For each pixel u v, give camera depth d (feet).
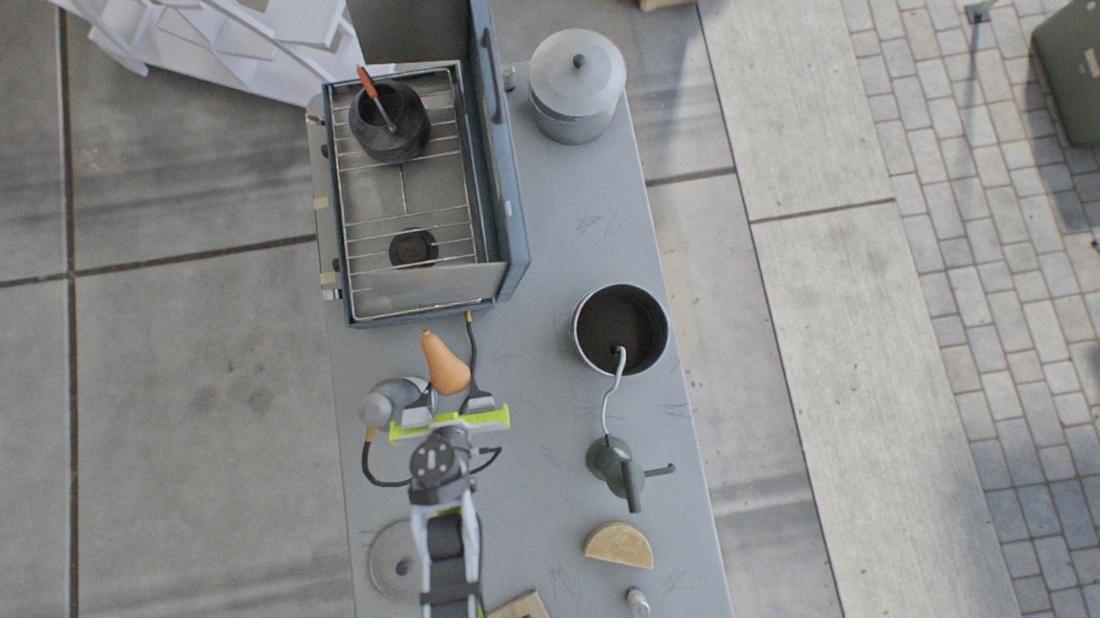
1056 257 5.638
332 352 3.075
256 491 5.268
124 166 5.841
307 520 5.221
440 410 3.019
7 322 5.558
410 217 3.018
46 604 5.108
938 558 5.147
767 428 5.353
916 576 5.121
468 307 2.860
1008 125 5.885
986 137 5.865
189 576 5.141
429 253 2.951
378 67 4.940
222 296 5.597
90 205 5.767
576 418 3.009
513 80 3.231
